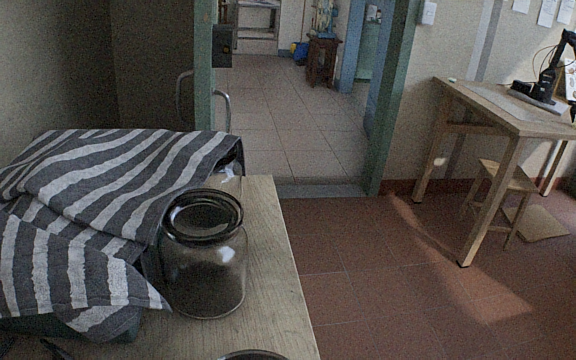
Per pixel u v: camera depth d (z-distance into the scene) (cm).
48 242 33.1
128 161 52.3
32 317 35.1
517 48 189.9
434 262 182.7
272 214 64.3
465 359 130.9
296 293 49.1
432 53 185.4
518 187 170.6
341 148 291.6
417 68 189.2
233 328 43.1
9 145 73.4
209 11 61.4
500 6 173.8
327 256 182.2
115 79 166.2
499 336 140.6
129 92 171.5
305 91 415.7
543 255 190.9
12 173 43.5
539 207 236.4
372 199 230.8
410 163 224.7
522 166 244.6
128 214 39.2
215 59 71.3
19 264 31.0
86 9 118.3
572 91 194.1
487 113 149.5
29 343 36.3
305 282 165.7
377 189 230.2
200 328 42.6
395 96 195.6
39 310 30.1
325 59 438.6
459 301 159.1
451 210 226.9
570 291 164.2
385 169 224.0
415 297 160.8
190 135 56.6
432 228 208.6
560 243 202.1
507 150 145.0
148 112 179.3
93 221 37.8
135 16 151.9
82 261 32.3
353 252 186.0
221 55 71.1
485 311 153.6
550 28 184.6
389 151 216.9
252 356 36.6
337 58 425.7
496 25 180.1
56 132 58.7
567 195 260.3
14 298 30.0
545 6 175.4
